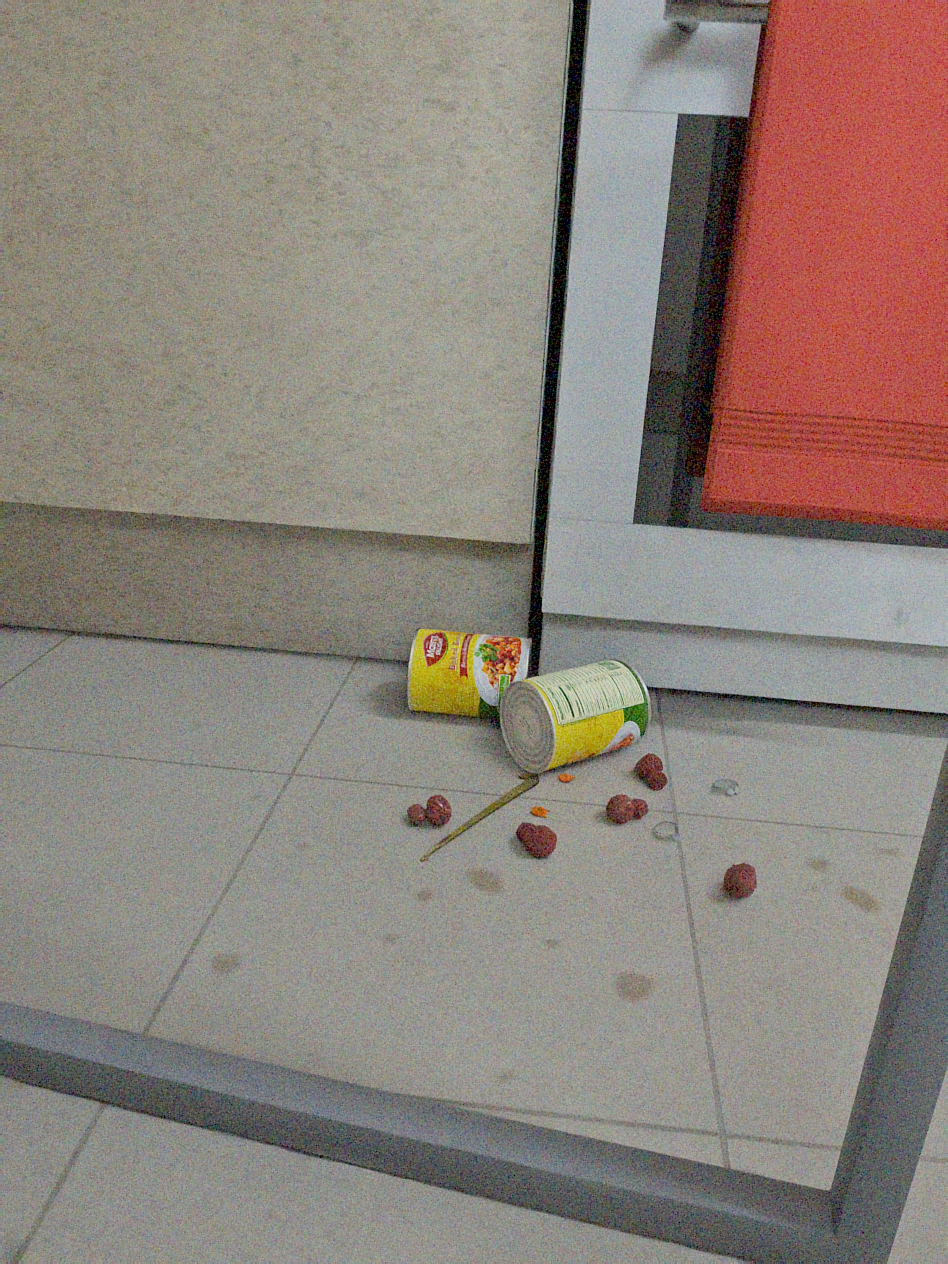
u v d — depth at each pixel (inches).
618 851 27.77
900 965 14.28
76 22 29.81
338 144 30.33
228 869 25.98
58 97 30.63
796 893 26.35
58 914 23.88
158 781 29.90
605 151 28.60
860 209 26.17
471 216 30.69
